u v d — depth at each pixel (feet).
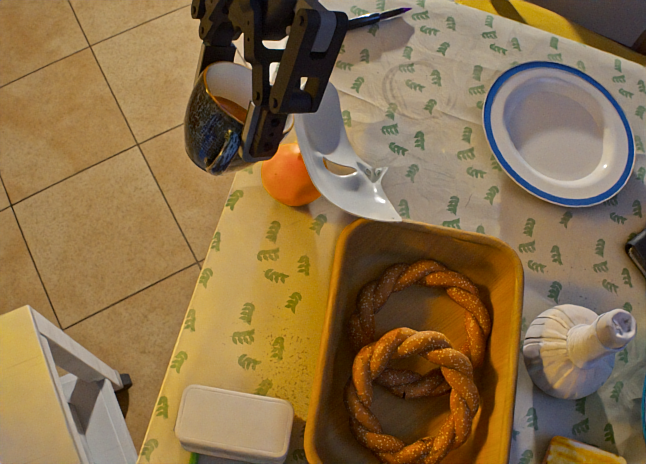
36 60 5.277
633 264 2.325
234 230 2.253
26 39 5.346
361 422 1.932
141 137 5.089
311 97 1.129
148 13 5.517
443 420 2.057
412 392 2.012
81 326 4.537
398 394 2.026
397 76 2.525
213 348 2.107
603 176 2.378
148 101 5.207
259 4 1.103
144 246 4.781
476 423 2.044
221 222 2.265
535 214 2.363
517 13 3.894
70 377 3.756
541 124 2.480
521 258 2.298
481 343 2.071
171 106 5.205
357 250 2.169
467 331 2.105
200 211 4.909
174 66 5.340
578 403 2.128
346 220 2.297
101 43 5.376
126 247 4.767
